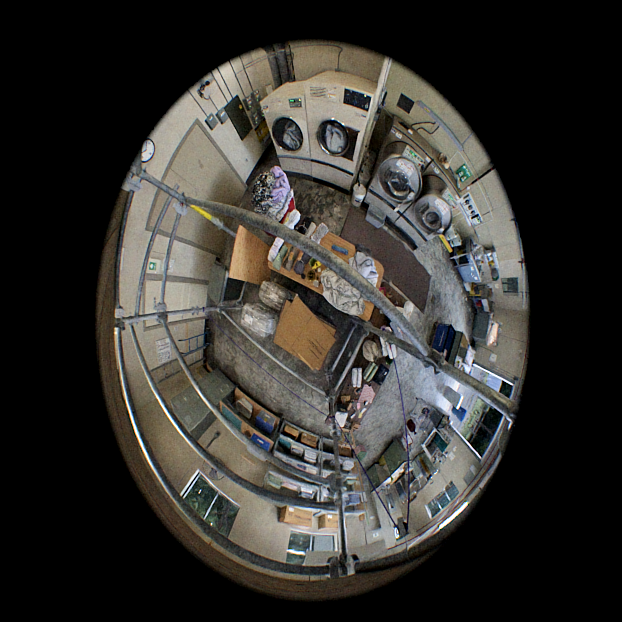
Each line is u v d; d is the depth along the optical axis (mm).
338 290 1500
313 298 2405
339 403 1820
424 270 2069
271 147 1944
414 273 2122
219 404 2015
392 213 1718
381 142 1155
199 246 1658
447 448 1541
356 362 1721
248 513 698
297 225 1418
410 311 1433
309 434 2691
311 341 1584
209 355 2841
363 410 1806
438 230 1066
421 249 2023
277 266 1545
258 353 2639
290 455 2241
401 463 1800
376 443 2719
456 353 1413
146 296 625
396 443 2464
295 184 2131
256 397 2802
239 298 2171
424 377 2367
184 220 1023
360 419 1833
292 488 1410
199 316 2290
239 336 2642
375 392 1753
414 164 605
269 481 1283
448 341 1739
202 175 891
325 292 1571
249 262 1750
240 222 2329
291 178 2112
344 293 1506
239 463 1448
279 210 1582
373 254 2189
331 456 2252
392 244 2120
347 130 740
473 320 1871
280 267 1608
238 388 2837
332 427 1122
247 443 541
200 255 1786
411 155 557
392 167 897
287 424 2704
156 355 960
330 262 392
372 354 1425
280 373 2644
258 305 1789
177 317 1532
